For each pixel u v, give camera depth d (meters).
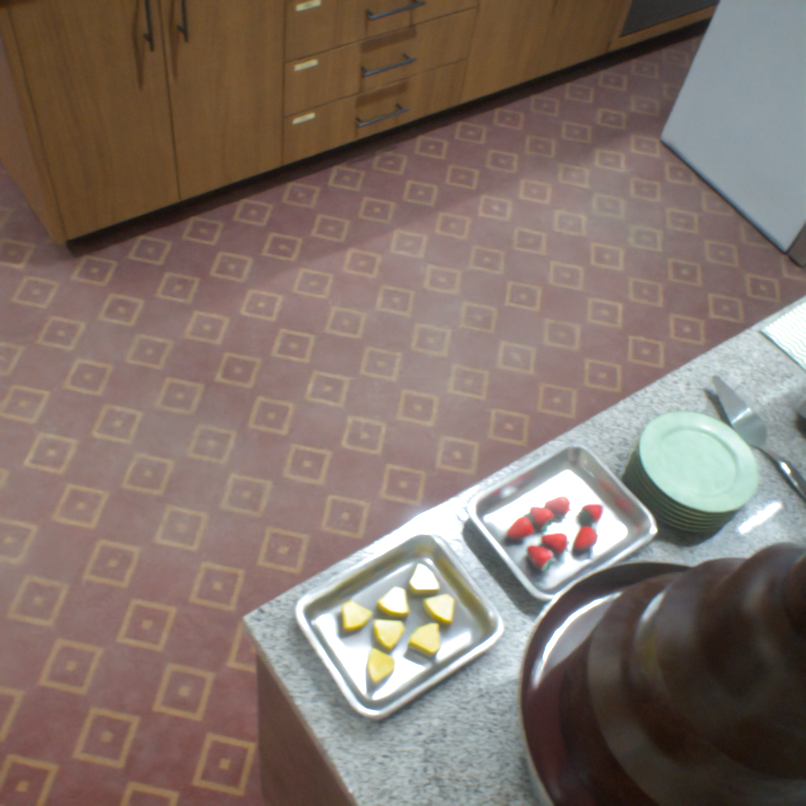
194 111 2.380
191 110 2.372
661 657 0.670
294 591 1.041
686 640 0.664
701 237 2.871
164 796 1.733
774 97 2.676
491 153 3.028
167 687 1.859
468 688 0.992
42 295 2.464
